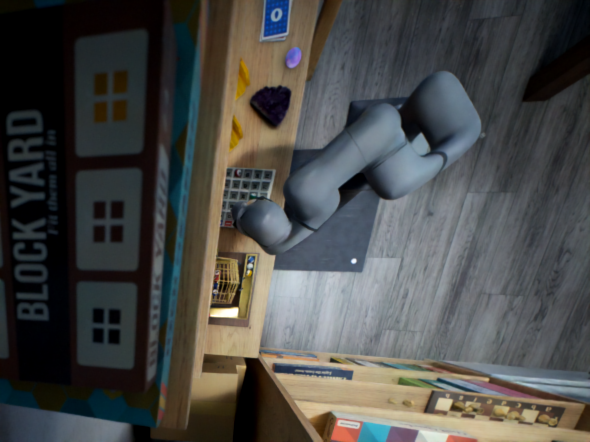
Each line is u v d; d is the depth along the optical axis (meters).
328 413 0.836
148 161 0.242
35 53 0.240
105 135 0.244
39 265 0.282
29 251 0.281
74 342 0.294
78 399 0.370
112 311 0.278
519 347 1.654
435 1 1.403
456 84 0.706
